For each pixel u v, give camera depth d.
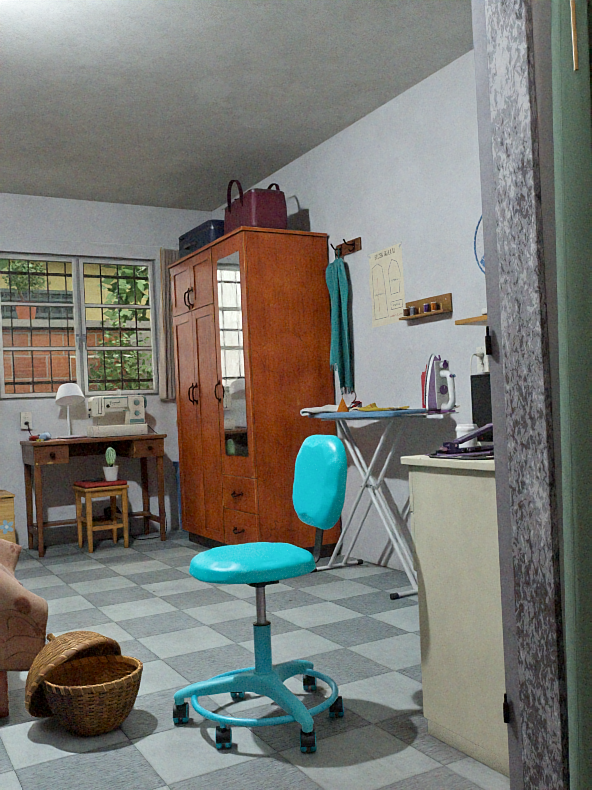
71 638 2.193
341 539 3.990
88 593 3.819
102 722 2.080
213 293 4.619
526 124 1.477
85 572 4.335
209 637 2.985
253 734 2.078
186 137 4.333
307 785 1.785
